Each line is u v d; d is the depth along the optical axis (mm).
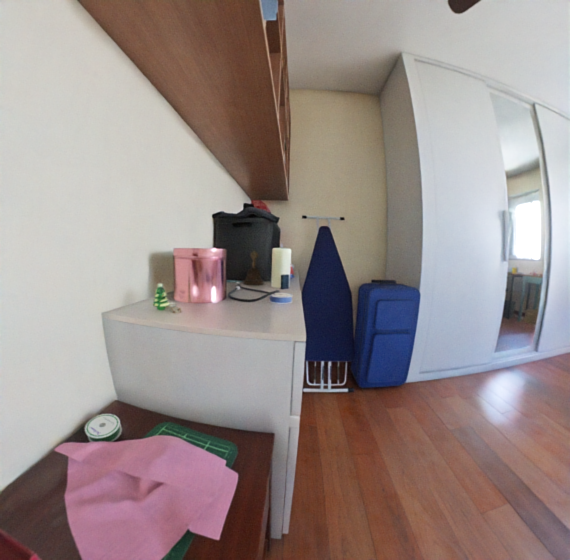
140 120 432
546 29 520
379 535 381
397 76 1292
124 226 444
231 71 429
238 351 359
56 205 259
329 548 362
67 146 256
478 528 311
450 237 1237
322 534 410
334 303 1467
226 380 364
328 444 825
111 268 409
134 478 207
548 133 1077
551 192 1124
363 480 609
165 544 129
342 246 1861
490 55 883
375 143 1776
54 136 226
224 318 423
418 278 1282
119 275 436
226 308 502
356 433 883
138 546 117
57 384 249
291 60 1404
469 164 1187
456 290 1255
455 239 1235
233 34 314
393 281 1320
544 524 236
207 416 373
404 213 1481
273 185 1442
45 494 132
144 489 190
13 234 189
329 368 1315
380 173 1794
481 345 1262
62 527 107
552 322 1193
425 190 1211
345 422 972
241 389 364
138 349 373
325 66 1448
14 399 168
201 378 367
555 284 1173
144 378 377
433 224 1222
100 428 269
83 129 280
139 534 131
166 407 379
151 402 381
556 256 1157
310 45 1228
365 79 1543
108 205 385
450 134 1182
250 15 269
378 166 1791
